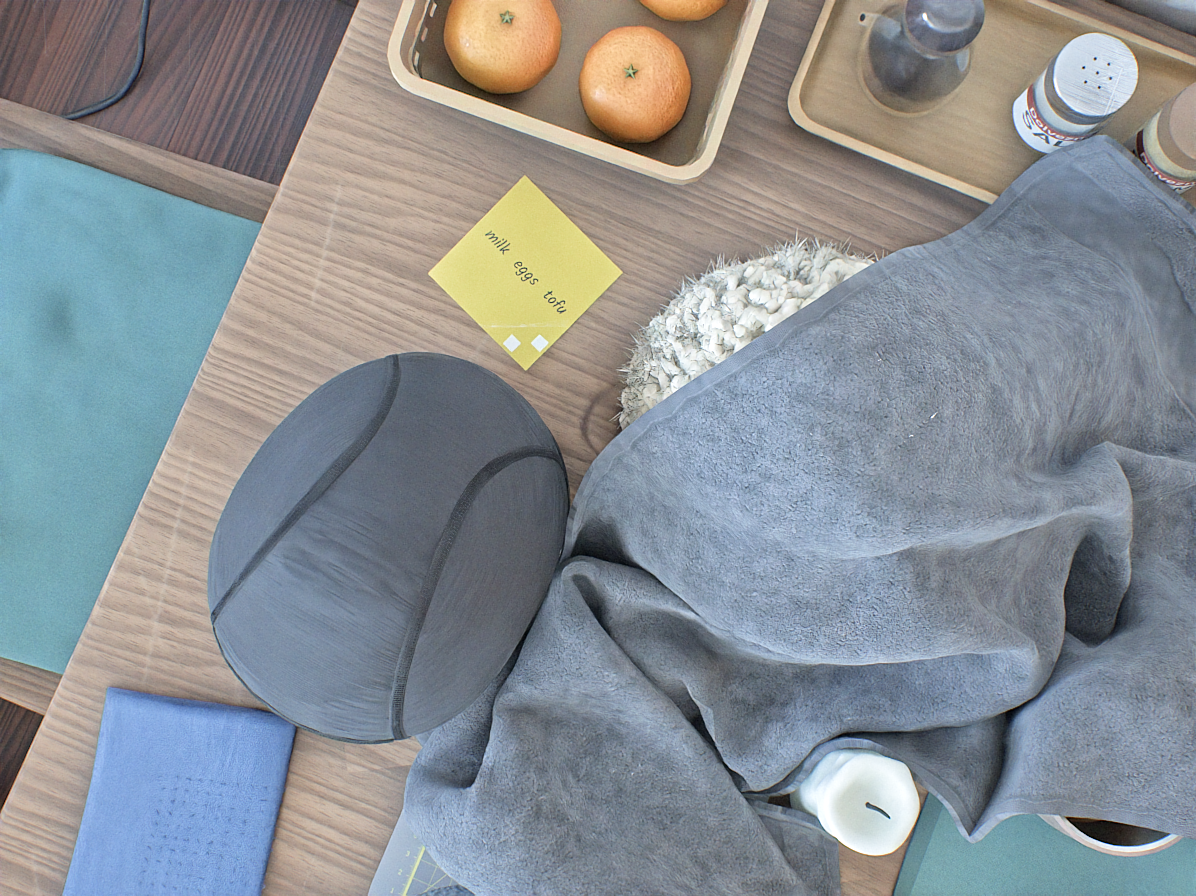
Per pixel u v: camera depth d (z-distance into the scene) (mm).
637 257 998
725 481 847
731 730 939
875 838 865
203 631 983
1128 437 960
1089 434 941
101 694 981
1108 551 936
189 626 984
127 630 983
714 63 1000
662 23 1004
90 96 1724
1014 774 883
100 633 983
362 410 851
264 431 991
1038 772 873
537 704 940
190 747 968
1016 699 903
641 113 956
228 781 968
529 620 892
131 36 1728
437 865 972
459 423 852
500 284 996
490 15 956
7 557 1228
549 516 877
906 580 853
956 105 998
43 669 1260
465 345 995
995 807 882
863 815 873
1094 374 927
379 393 858
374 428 842
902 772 868
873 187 1001
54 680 1259
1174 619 920
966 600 861
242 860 967
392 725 863
